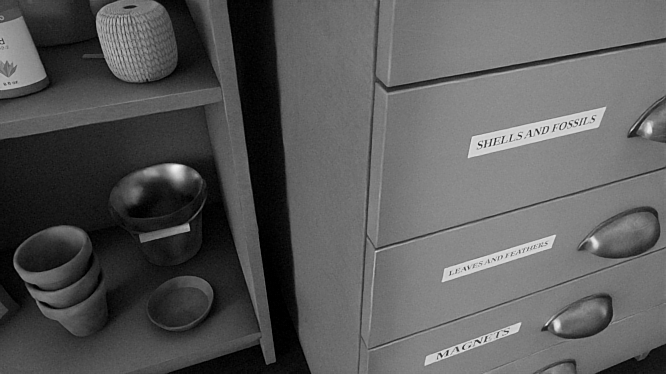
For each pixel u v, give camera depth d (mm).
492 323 506
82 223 939
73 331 749
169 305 804
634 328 670
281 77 532
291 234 694
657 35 337
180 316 786
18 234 904
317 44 384
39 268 709
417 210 356
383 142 306
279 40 502
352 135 353
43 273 644
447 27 272
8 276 863
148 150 898
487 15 277
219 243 927
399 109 295
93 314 739
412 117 302
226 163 670
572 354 643
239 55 788
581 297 547
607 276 539
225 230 956
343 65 338
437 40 275
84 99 483
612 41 325
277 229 815
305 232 595
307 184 527
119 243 929
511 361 589
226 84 503
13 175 835
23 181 848
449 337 491
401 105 293
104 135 851
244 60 750
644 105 379
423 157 326
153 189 912
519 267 458
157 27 485
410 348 475
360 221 380
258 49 622
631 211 467
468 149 337
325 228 493
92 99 483
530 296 501
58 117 463
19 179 843
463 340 506
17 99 484
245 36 694
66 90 499
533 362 611
